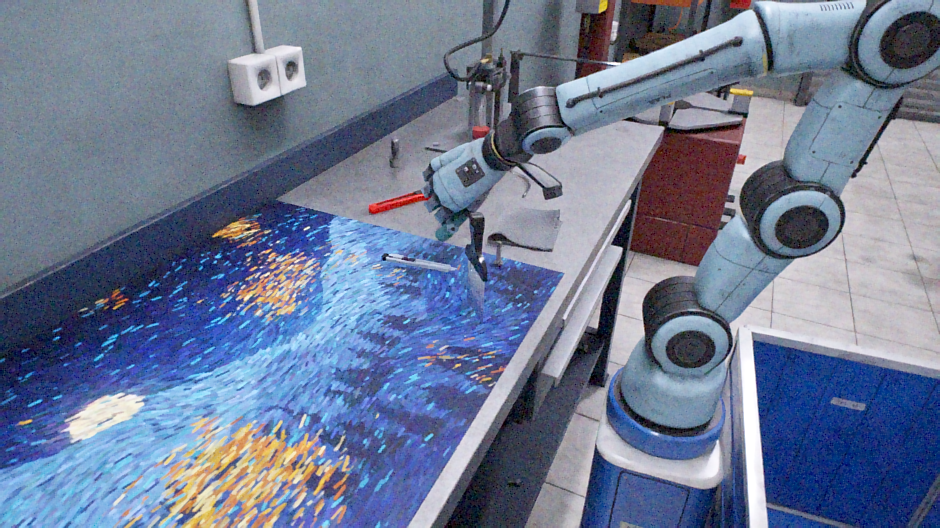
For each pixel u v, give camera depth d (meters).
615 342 2.275
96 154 0.896
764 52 0.727
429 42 1.720
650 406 0.998
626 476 1.020
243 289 0.946
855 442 1.283
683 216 2.669
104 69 0.877
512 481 1.478
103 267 0.910
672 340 0.930
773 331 1.238
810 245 0.819
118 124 0.917
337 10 1.320
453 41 1.853
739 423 1.072
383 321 0.882
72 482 0.635
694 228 2.673
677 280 0.989
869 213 3.252
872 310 2.482
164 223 0.992
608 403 1.083
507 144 0.879
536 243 1.082
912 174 3.728
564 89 0.819
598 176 1.359
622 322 2.382
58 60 0.816
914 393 1.189
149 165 0.982
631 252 2.852
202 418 0.714
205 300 0.919
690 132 2.524
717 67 0.750
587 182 1.329
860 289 2.614
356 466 0.659
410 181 1.317
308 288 0.951
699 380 0.970
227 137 1.119
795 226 0.809
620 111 0.809
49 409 0.722
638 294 2.552
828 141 0.771
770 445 1.362
